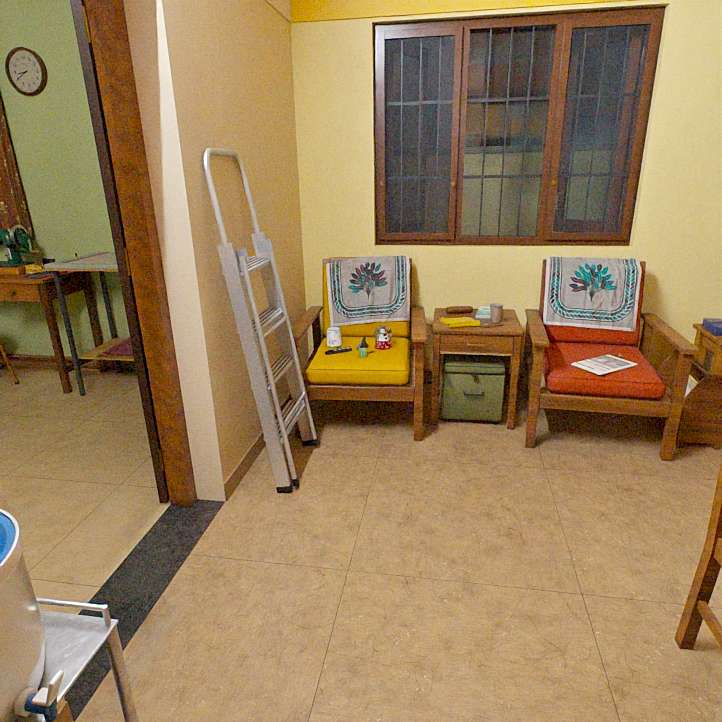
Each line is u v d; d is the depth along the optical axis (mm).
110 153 1839
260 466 2581
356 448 2729
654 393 2474
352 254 3319
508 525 2123
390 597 1778
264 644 1611
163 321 1997
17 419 3128
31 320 3866
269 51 2635
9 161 3371
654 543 2006
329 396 2754
